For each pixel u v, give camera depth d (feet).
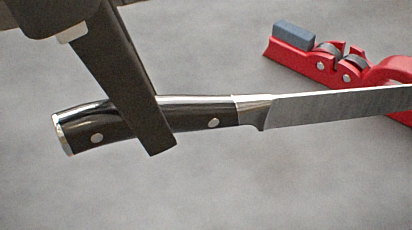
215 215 2.013
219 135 2.216
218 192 2.067
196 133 2.218
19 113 2.247
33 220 1.979
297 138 2.219
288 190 2.081
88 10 0.888
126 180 2.085
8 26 7.254
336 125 2.262
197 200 2.045
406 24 2.614
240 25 2.576
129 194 2.051
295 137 2.222
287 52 2.397
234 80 2.383
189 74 2.395
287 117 1.456
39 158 2.128
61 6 0.878
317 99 1.451
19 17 0.880
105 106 1.286
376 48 2.518
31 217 1.985
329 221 2.013
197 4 2.648
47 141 2.174
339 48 2.346
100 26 1.078
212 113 1.357
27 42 2.473
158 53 2.459
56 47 2.461
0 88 2.318
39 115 2.245
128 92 1.205
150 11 2.611
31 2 0.869
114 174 2.098
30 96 2.299
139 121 1.264
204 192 2.065
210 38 2.522
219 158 2.153
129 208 2.018
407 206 2.058
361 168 2.147
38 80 2.349
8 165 2.106
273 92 2.352
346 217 2.024
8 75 2.360
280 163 2.149
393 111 1.550
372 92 1.491
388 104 1.531
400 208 2.052
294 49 2.382
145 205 2.027
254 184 2.092
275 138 2.216
